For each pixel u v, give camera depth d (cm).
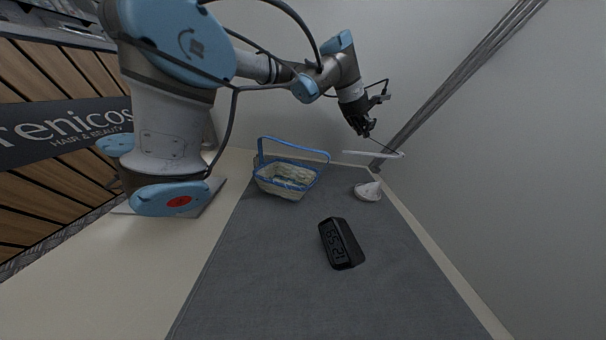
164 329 19.0
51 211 52.2
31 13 182.9
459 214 37.4
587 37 25.1
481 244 32.5
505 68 34.6
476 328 26.0
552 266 23.9
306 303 24.1
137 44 9.4
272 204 41.1
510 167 30.6
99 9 13.4
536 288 24.9
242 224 33.9
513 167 30.2
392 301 26.9
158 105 13.5
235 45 37.4
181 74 11.8
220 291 23.2
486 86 37.5
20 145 43.0
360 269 30.7
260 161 40.1
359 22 34.5
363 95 31.5
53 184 51.3
